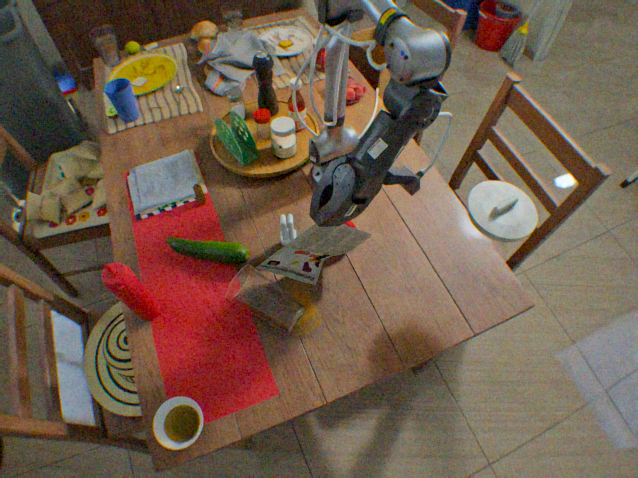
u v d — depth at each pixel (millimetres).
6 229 1171
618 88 2471
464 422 1371
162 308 804
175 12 2171
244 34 1287
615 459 1281
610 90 2452
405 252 880
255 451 1320
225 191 970
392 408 1400
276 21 1409
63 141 1658
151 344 764
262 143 1016
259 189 973
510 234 642
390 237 901
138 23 2133
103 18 2022
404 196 965
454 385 1442
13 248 1747
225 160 984
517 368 1473
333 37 669
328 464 1300
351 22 623
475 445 1328
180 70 1239
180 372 735
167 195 945
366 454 1317
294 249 758
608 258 1739
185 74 1226
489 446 1325
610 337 1533
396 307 810
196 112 1126
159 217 927
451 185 1362
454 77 2447
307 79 1208
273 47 1233
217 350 759
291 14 1438
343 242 767
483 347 1520
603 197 1937
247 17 2382
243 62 1180
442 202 956
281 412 700
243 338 773
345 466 1297
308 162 1022
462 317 799
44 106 1489
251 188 975
